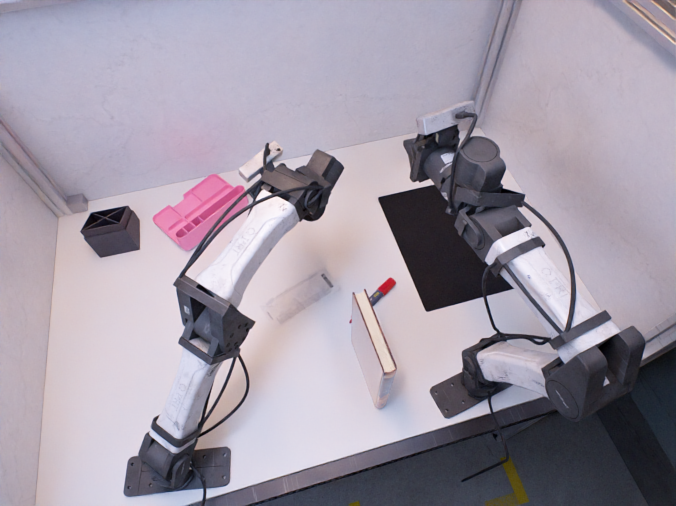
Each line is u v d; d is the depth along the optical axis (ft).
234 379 3.120
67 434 2.939
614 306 3.214
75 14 2.769
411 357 3.184
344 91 3.805
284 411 2.996
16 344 2.920
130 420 2.981
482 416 2.964
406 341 3.250
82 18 2.798
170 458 2.376
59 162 3.618
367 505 5.223
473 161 1.991
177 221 3.789
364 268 3.594
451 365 3.147
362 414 2.976
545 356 2.191
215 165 4.096
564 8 3.003
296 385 3.090
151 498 2.727
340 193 4.027
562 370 1.828
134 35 2.967
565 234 3.563
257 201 2.123
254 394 3.061
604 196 3.057
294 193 2.250
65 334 3.328
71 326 3.362
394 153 4.289
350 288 3.497
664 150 2.525
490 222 2.066
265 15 3.094
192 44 3.122
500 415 2.966
